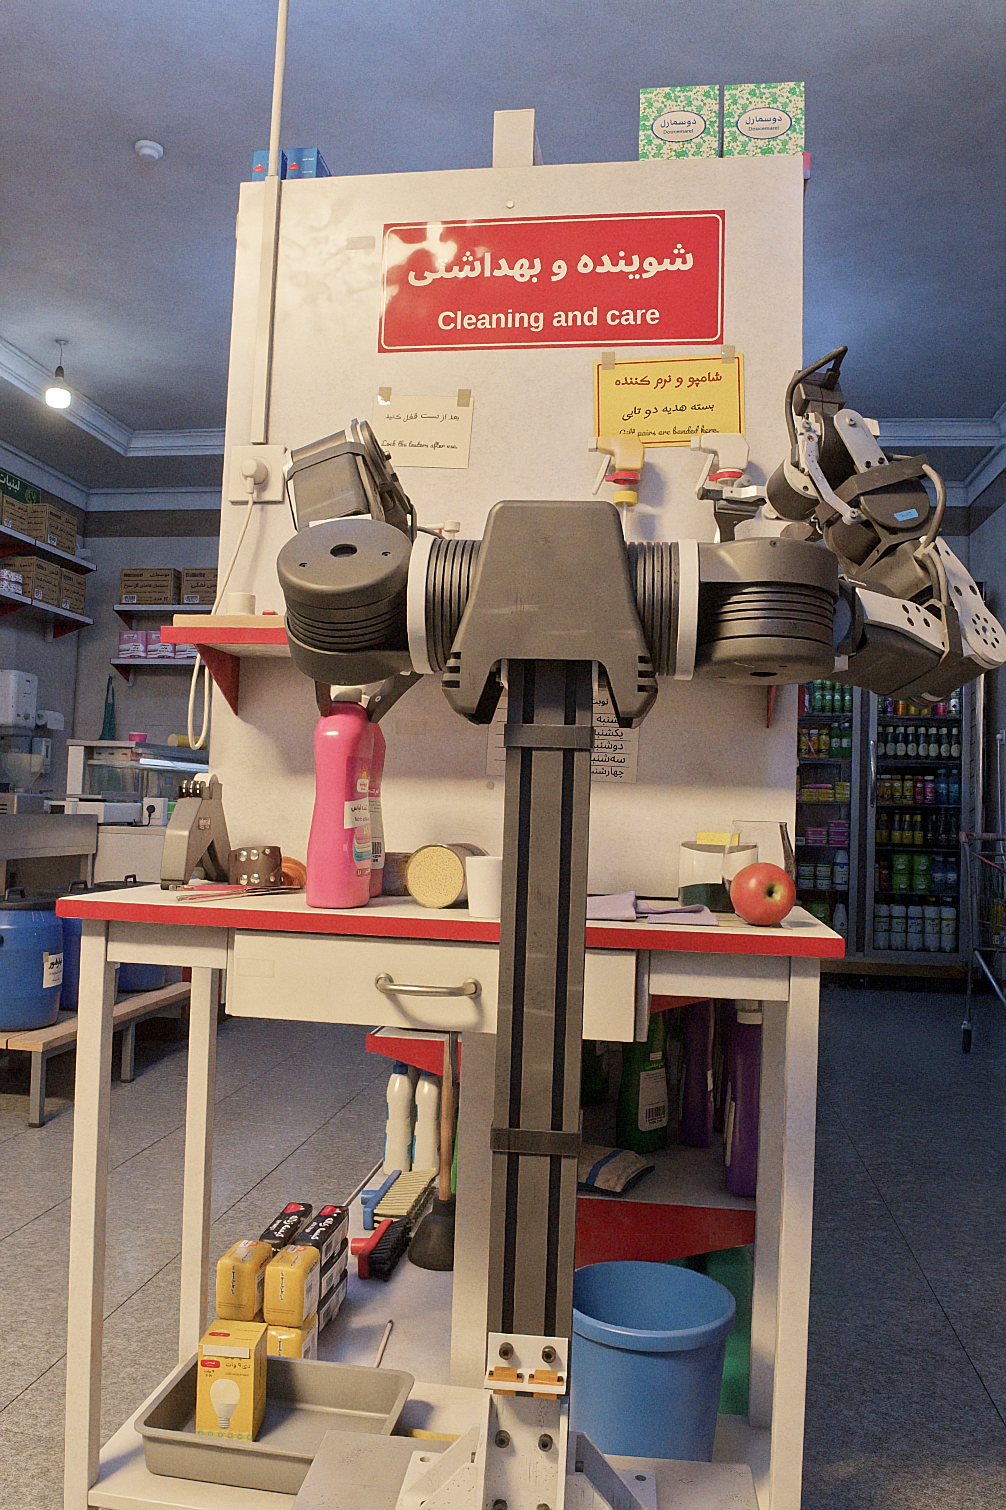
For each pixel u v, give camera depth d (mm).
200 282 5307
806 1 3282
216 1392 1385
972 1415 1916
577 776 819
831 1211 2942
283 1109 3765
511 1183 817
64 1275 2376
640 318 1627
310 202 1714
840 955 1161
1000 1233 2797
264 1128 3536
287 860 1554
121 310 5638
